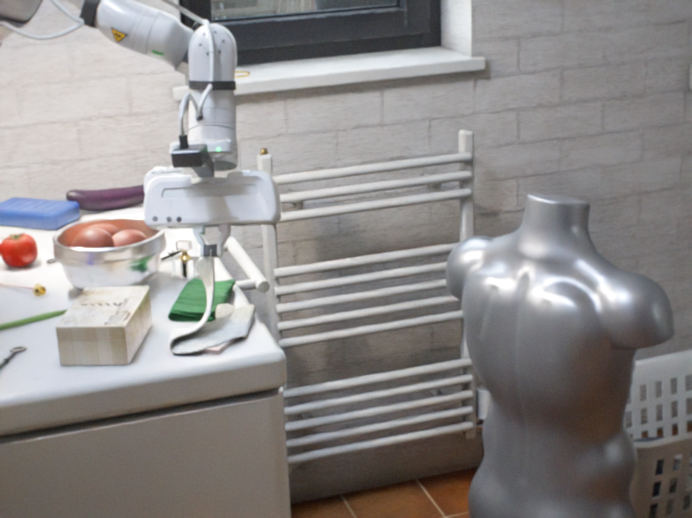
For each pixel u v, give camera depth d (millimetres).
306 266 2625
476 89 2725
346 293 2781
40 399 1570
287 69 2647
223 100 1724
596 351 2116
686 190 2982
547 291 2147
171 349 1659
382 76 2626
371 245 2763
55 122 2460
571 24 2749
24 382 1599
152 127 2525
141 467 1643
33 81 2422
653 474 2611
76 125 2475
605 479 2244
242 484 1699
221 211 1706
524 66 2745
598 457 2238
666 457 2604
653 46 2831
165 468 1654
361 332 2711
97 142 2499
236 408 1660
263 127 2598
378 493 2936
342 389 2855
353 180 2700
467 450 3016
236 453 1681
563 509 2271
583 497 2261
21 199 2342
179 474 1664
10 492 1595
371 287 2796
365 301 2802
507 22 2699
